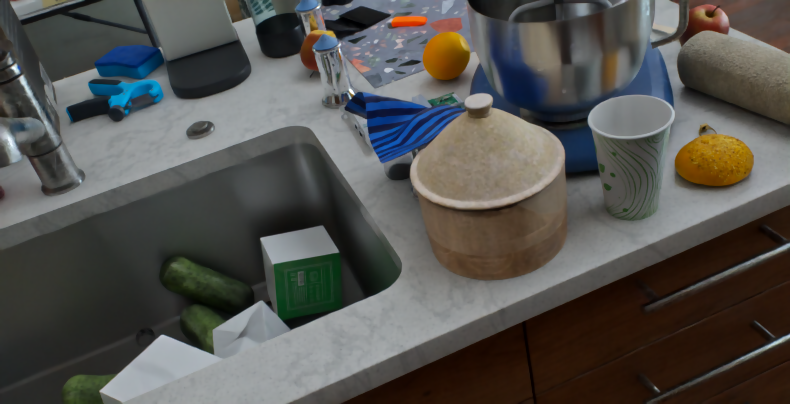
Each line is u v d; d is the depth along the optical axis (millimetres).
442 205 750
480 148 743
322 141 1082
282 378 745
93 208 1095
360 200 952
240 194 1169
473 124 751
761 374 1050
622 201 811
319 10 1243
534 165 748
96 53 3253
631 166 776
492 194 736
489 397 870
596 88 847
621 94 955
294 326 1165
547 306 784
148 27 2748
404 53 1245
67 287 1142
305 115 1151
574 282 781
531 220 754
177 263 1144
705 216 809
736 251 898
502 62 849
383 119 916
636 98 807
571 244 814
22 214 1081
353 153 1041
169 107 1258
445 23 1302
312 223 1237
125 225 1128
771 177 837
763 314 981
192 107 1243
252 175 1161
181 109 1244
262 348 783
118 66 1378
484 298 776
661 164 787
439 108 873
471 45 1220
